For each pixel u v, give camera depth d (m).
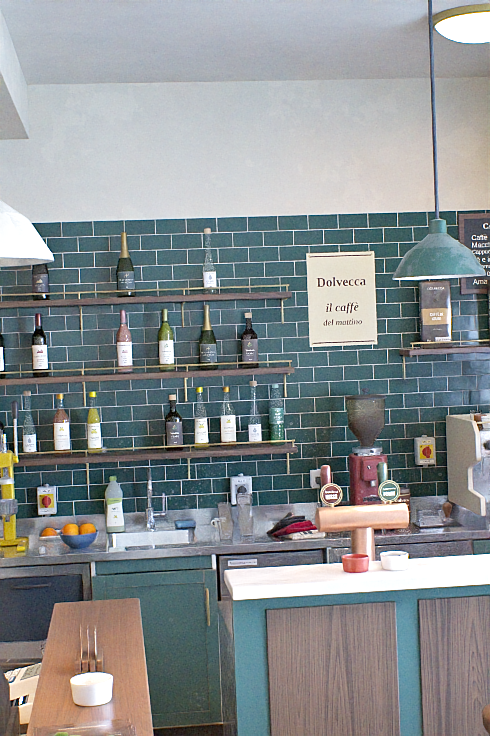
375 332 6.016
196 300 5.715
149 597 5.327
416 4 4.632
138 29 4.847
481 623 3.730
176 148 5.899
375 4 4.609
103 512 5.897
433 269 3.773
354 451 5.704
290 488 5.994
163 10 4.577
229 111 5.922
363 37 5.127
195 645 5.355
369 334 6.013
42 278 5.691
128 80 5.807
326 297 5.985
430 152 6.036
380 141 6.008
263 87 5.937
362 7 4.645
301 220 5.965
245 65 5.579
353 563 3.642
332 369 6.001
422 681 3.714
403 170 6.024
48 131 5.830
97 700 2.400
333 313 5.991
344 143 5.988
